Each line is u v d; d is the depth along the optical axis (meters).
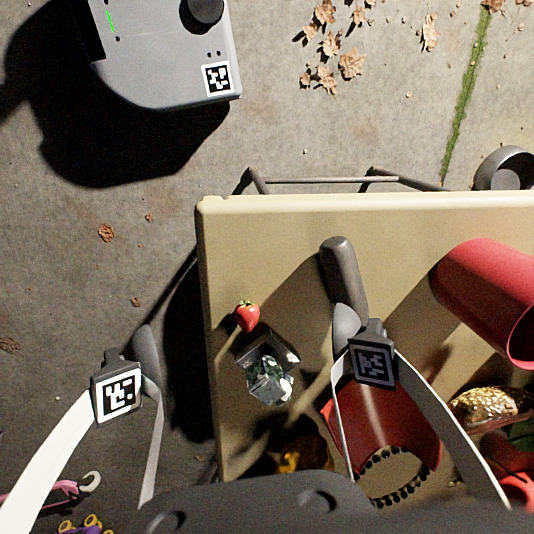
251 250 0.288
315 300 0.320
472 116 0.961
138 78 0.685
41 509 1.506
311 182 0.810
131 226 0.979
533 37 0.888
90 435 1.338
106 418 0.132
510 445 0.474
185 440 1.421
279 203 0.276
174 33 0.659
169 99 0.709
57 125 0.841
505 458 0.488
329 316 0.330
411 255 0.311
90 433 1.333
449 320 0.353
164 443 1.413
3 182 0.884
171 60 0.679
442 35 0.859
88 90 0.816
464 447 0.079
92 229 0.969
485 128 0.981
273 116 0.895
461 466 0.082
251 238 0.283
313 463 0.358
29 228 0.945
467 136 0.985
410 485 0.489
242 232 0.279
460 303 0.285
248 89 0.858
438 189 0.683
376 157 0.979
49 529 1.580
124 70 0.676
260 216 0.275
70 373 1.189
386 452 0.431
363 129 0.939
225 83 0.709
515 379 0.410
